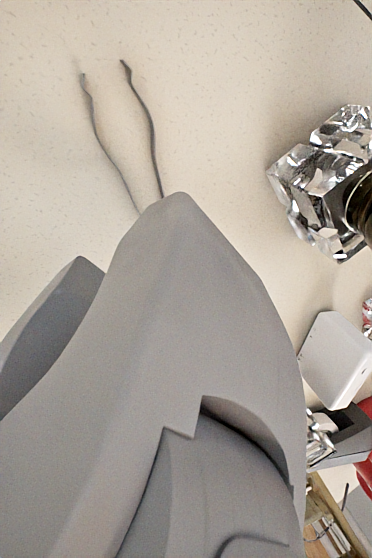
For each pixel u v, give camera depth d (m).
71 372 0.070
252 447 0.095
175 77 0.179
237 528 0.064
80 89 0.168
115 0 0.154
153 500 0.055
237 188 0.228
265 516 0.073
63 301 0.122
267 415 0.091
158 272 0.072
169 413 0.063
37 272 0.216
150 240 0.089
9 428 0.073
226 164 0.216
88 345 0.072
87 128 0.179
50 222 0.201
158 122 0.189
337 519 0.492
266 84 0.196
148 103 0.182
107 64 0.166
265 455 0.098
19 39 0.151
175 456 0.059
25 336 0.108
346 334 0.301
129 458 0.054
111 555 0.052
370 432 0.420
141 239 0.095
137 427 0.057
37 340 0.111
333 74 0.205
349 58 0.202
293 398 0.106
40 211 0.196
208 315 0.080
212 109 0.194
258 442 0.103
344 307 0.344
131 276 0.079
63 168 0.186
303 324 0.338
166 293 0.069
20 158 0.177
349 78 0.209
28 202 0.191
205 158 0.209
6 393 0.093
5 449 0.069
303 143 0.225
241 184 0.227
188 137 0.199
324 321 0.324
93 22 0.156
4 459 0.067
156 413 0.061
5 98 0.161
